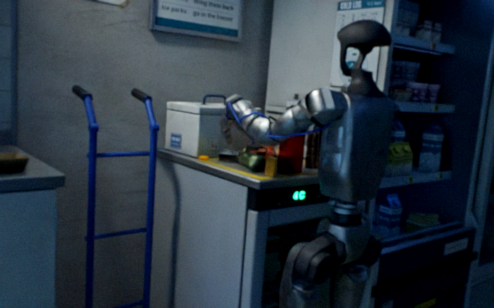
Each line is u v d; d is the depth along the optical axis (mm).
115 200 1826
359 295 1492
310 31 1926
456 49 2250
